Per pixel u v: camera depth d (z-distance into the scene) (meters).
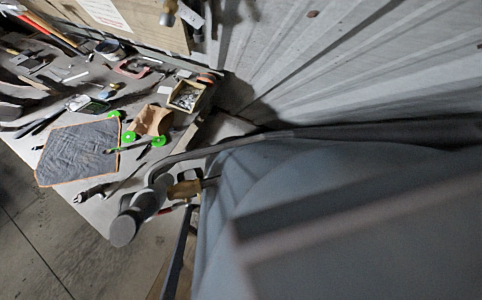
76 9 0.537
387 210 0.051
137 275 0.778
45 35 0.872
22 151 0.457
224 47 0.418
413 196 0.053
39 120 0.493
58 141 0.466
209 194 0.281
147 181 0.289
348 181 0.128
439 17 0.182
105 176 0.400
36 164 0.431
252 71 0.489
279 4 0.252
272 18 0.282
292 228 0.051
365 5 0.185
